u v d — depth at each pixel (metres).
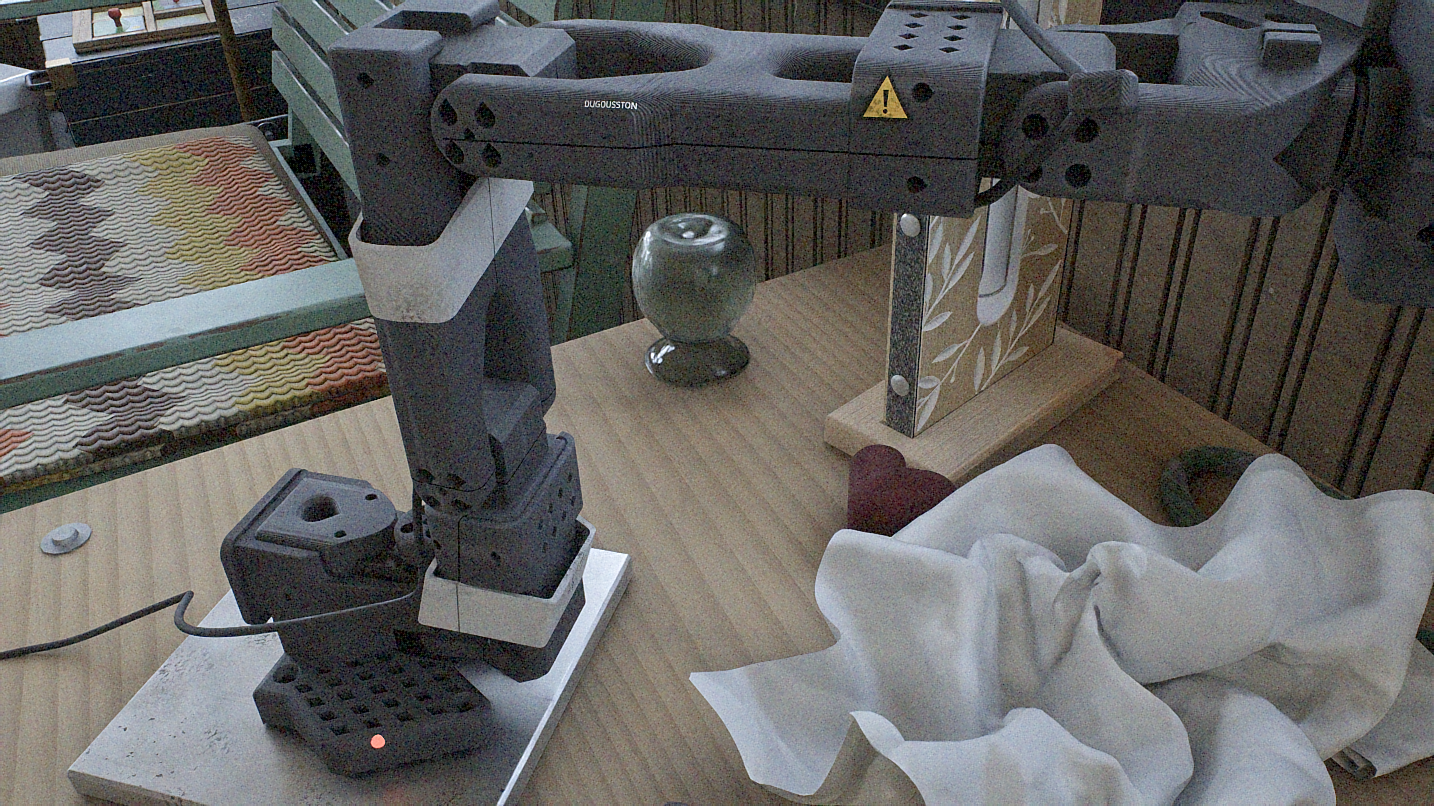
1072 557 0.458
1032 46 0.259
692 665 0.459
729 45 0.286
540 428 0.378
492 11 0.310
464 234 0.308
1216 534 0.451
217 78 1.931
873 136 0.251
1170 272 0.661
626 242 0.862
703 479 0.557
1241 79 0.234
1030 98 0.239
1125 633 0.403
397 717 0.406
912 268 0.504
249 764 0.411
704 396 0.616
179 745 0.419
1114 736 0.388
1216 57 0.242
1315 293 0.579
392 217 0.301
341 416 0.614
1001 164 0.257
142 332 0.723
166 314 0.742
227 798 0.399
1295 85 0.228
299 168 1.683
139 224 1.260
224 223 1.266
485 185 0.316
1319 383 0.592
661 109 0.260
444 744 0.406
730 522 0.530
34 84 1.850
